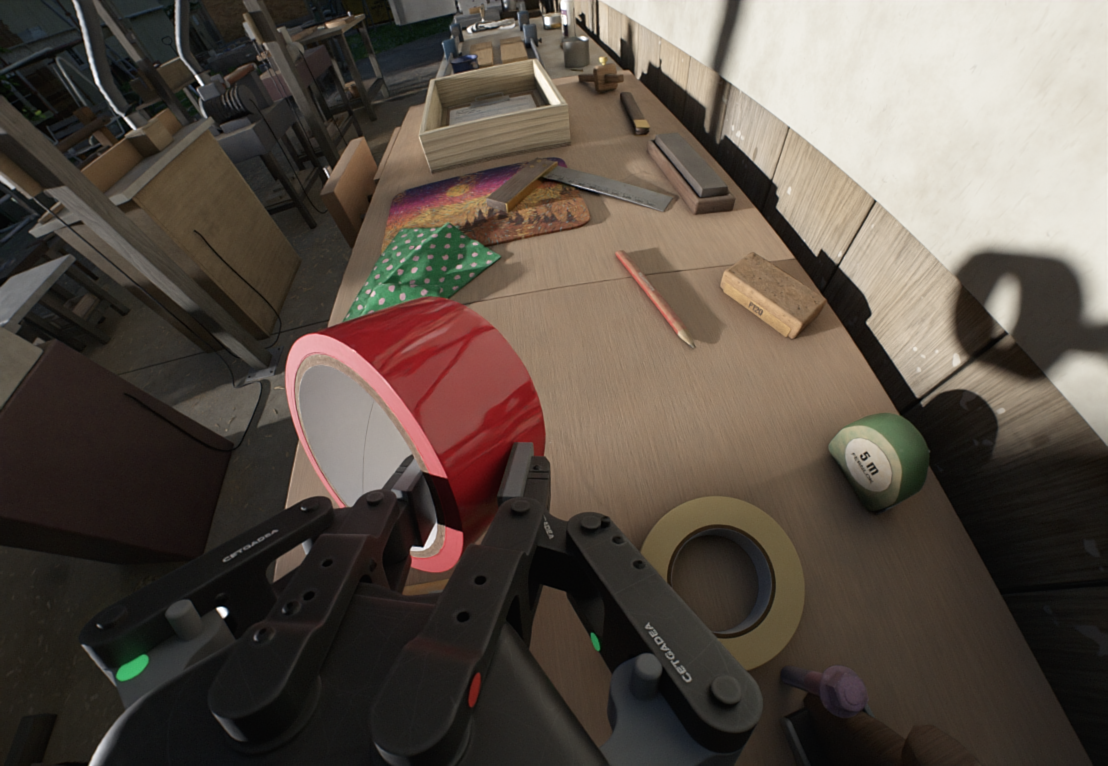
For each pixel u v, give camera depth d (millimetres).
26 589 1135
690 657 57
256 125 1721
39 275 849
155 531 1011
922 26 236
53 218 1018
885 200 320
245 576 75
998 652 218
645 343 408
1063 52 162
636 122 681
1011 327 229
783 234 533
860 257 391
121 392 973
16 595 1123
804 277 441
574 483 335
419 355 120
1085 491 202
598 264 481
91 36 877
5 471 660
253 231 1674
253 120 1743
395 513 100
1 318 745
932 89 245
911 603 246
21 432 702
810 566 274
